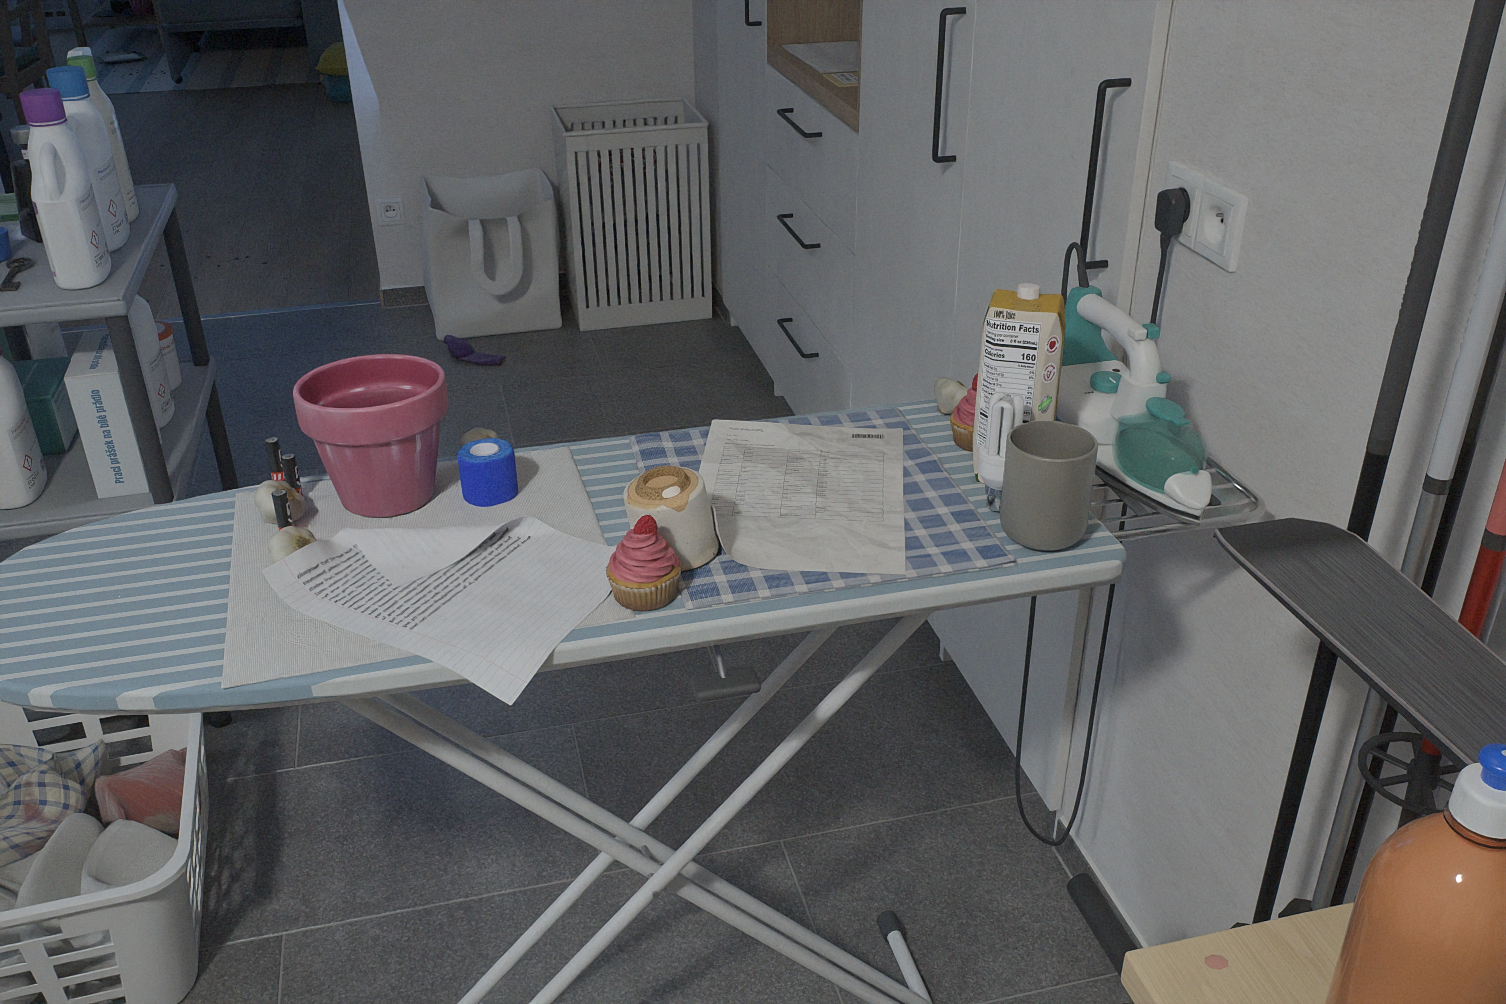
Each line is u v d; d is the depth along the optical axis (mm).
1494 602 1051
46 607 1175
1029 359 1271
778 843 2100
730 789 2210
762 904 1626
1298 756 1189
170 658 1107
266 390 3603
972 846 2091
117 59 7344
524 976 1877
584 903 1994
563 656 1124
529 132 3989
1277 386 1381
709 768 2256
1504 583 1043
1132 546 1729
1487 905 576
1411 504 1208
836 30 3111
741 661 2519
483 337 3915
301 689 1083
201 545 1265
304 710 2401
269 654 1110
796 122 2933
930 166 2191
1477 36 884
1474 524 1135
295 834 2126
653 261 3900
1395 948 600
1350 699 1330
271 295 4231
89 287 2008
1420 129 1137
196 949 1885
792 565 1219
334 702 2420
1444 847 590
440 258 3784
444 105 3893
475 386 3615
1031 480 1197
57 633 1140
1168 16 1482
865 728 2344
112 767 2270
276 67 7254
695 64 3990
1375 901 610
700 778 2234
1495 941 576
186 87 6840
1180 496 1286
